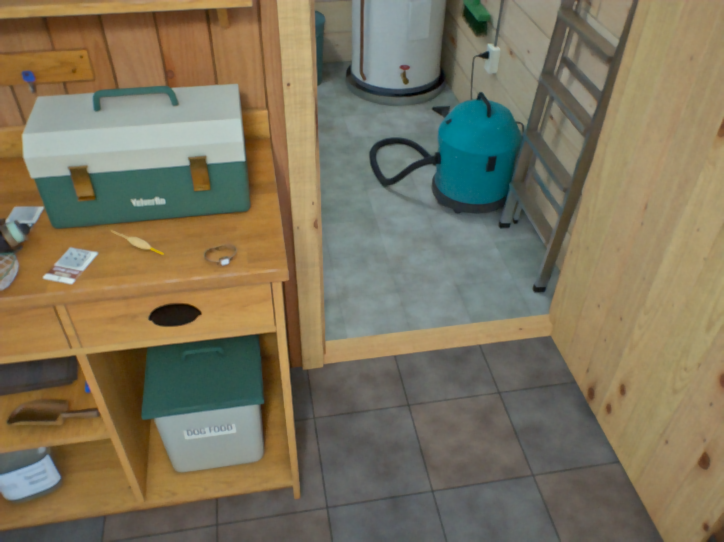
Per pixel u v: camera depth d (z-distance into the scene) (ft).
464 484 6.244
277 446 6.152
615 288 6.112
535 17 8.471
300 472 6.314
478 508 6.064
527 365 7.353
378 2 10.840
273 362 6.911
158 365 5.568
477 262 8.656
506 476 6.314
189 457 5.771
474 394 7.040
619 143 5.767
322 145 10.793
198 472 5.937
